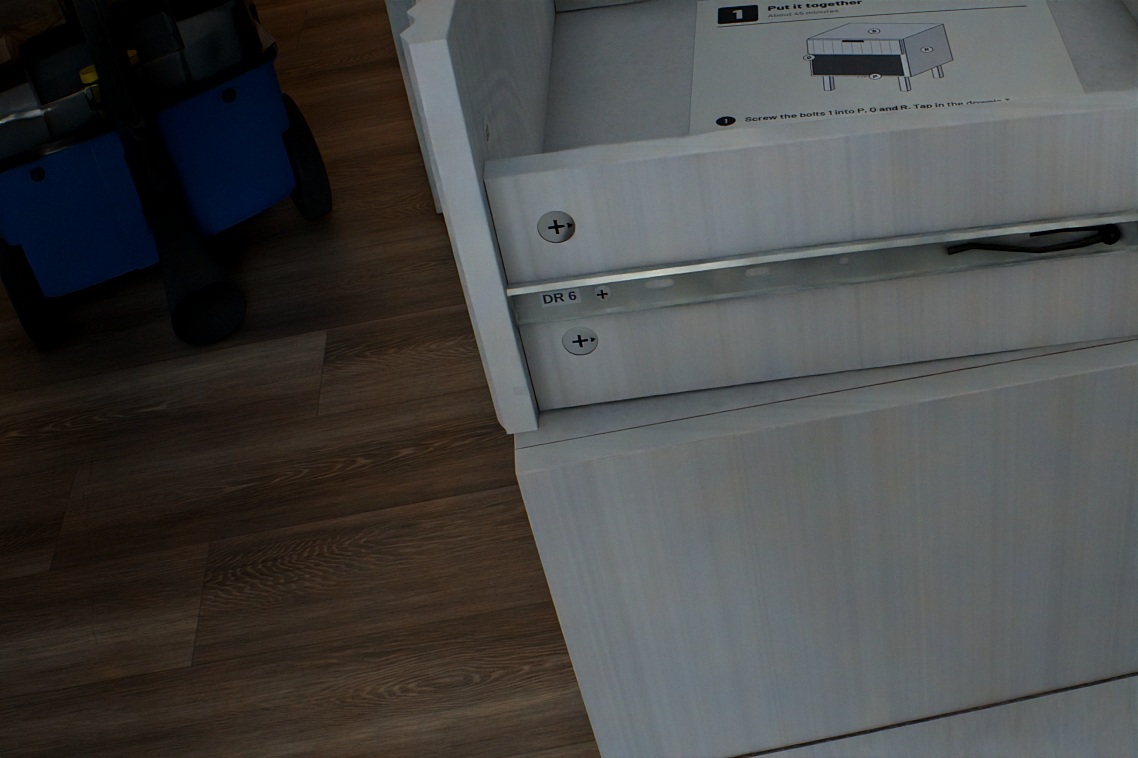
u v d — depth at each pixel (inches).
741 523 24.68
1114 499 26.57
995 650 28.59
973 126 21.74
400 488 54.82
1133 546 27.57
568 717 46.35
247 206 65.11
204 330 62.02
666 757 28.32
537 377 23.38
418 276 65.83
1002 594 27.54
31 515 54.04
